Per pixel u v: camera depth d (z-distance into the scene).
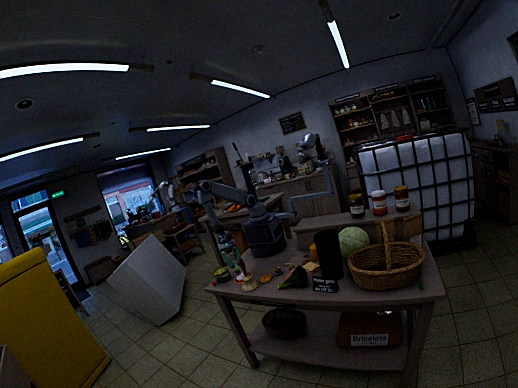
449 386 0.458
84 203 4.079
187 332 1.789
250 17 1.264
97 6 0.625
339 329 0.900
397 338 0.739
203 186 1.029
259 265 1.158
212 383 1.141
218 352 1.446
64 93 1.259
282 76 2.821
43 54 0.706
